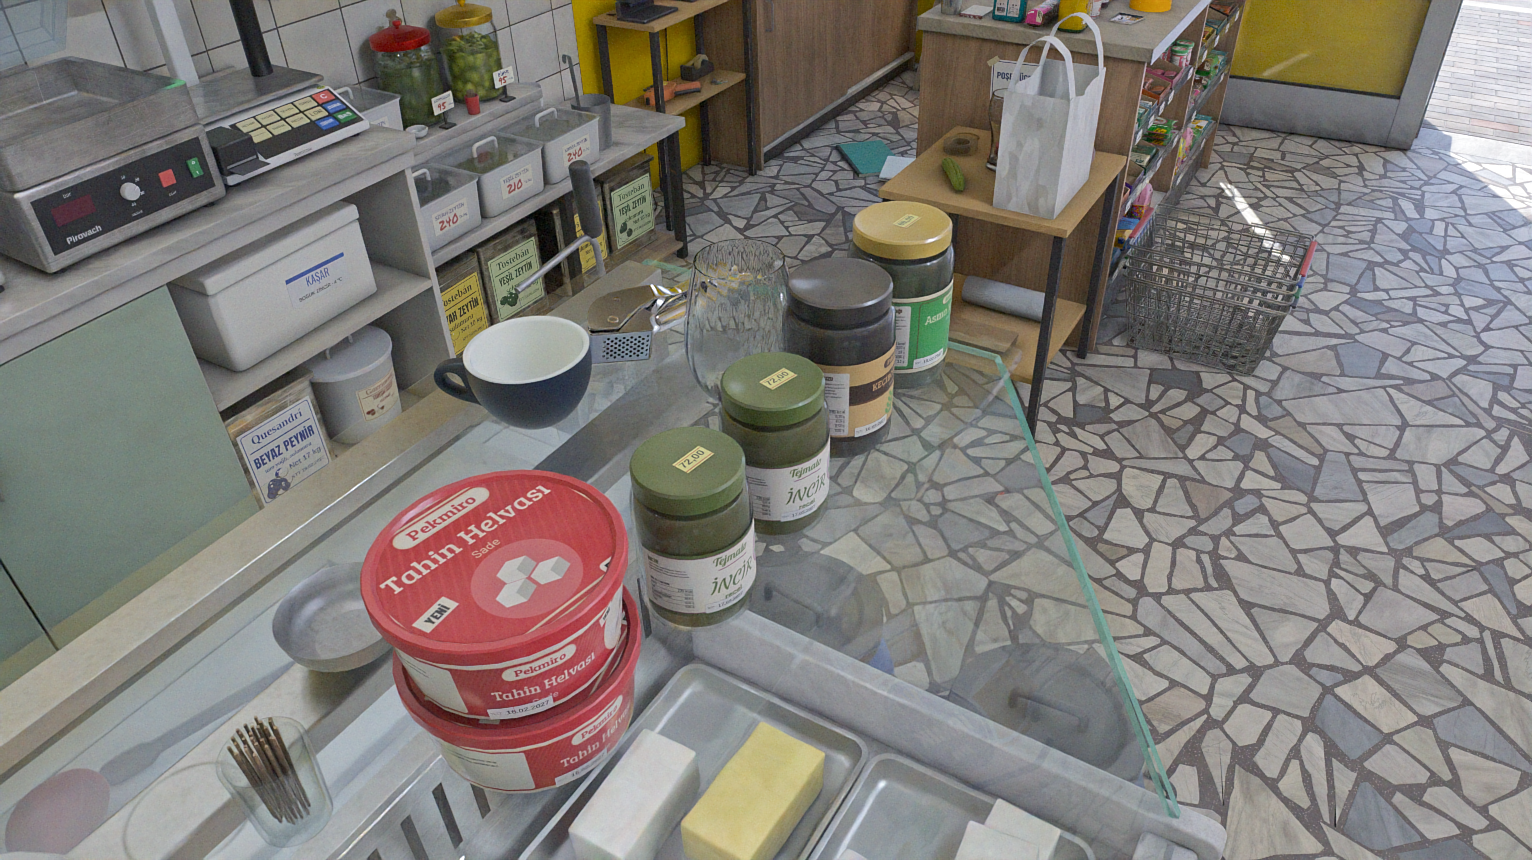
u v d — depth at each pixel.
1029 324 2.853
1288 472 2.586
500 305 3.035
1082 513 2.486
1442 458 2.613
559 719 0.497
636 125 3.276
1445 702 2.000
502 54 3.184
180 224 1.880
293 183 2.016
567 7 3.367
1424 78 4.073
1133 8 2.795
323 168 2.074
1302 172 4.090
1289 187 3.976
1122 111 2.638
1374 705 2.002
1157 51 2.545
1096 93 2.399
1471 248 3.539
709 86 3.819
